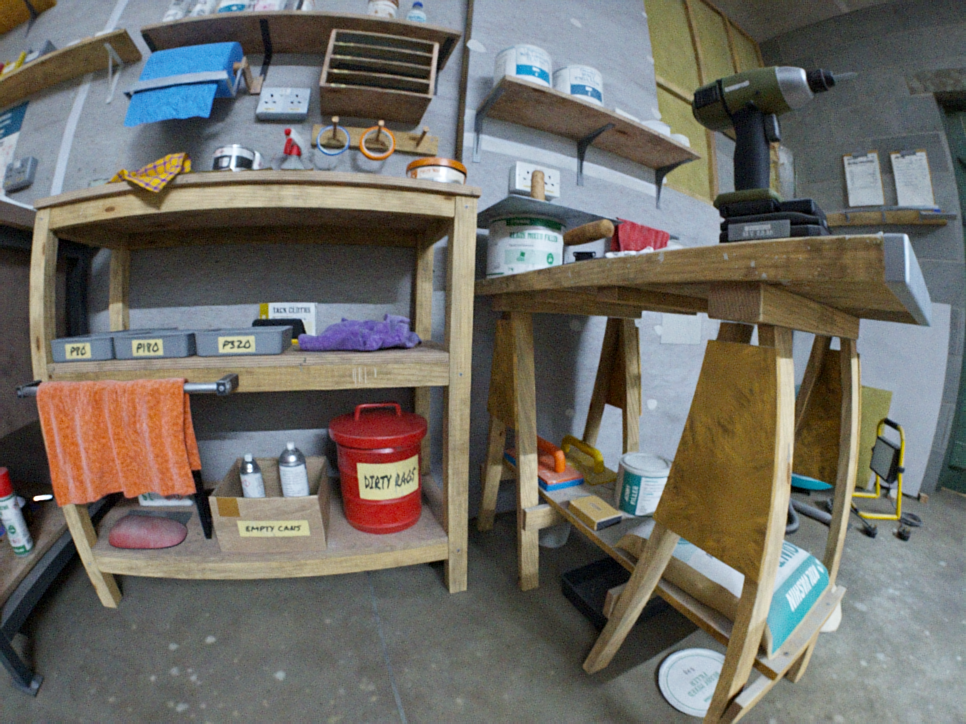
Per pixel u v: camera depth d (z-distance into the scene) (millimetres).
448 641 641
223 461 884
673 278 371
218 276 813
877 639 414
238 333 555
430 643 631
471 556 949
